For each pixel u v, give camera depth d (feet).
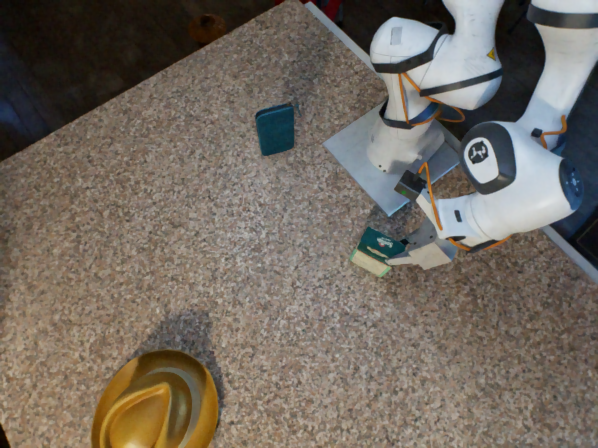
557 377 2.770
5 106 7.187
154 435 2.401
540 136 1.836
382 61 2.386
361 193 3.313
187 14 7.935
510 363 2.809
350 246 3.146
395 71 2.350
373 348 2.862
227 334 2.916
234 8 7.972
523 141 1.772
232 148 3.495
